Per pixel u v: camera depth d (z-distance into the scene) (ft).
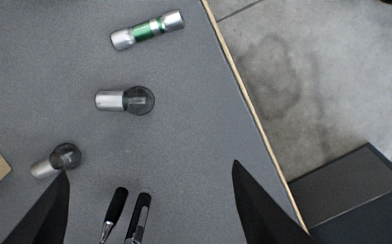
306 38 3.251
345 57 3.318
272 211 0.407
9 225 1.049
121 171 0.975
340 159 3.630
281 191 0.998
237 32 3.232
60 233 0.439
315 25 3.205
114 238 1.067
